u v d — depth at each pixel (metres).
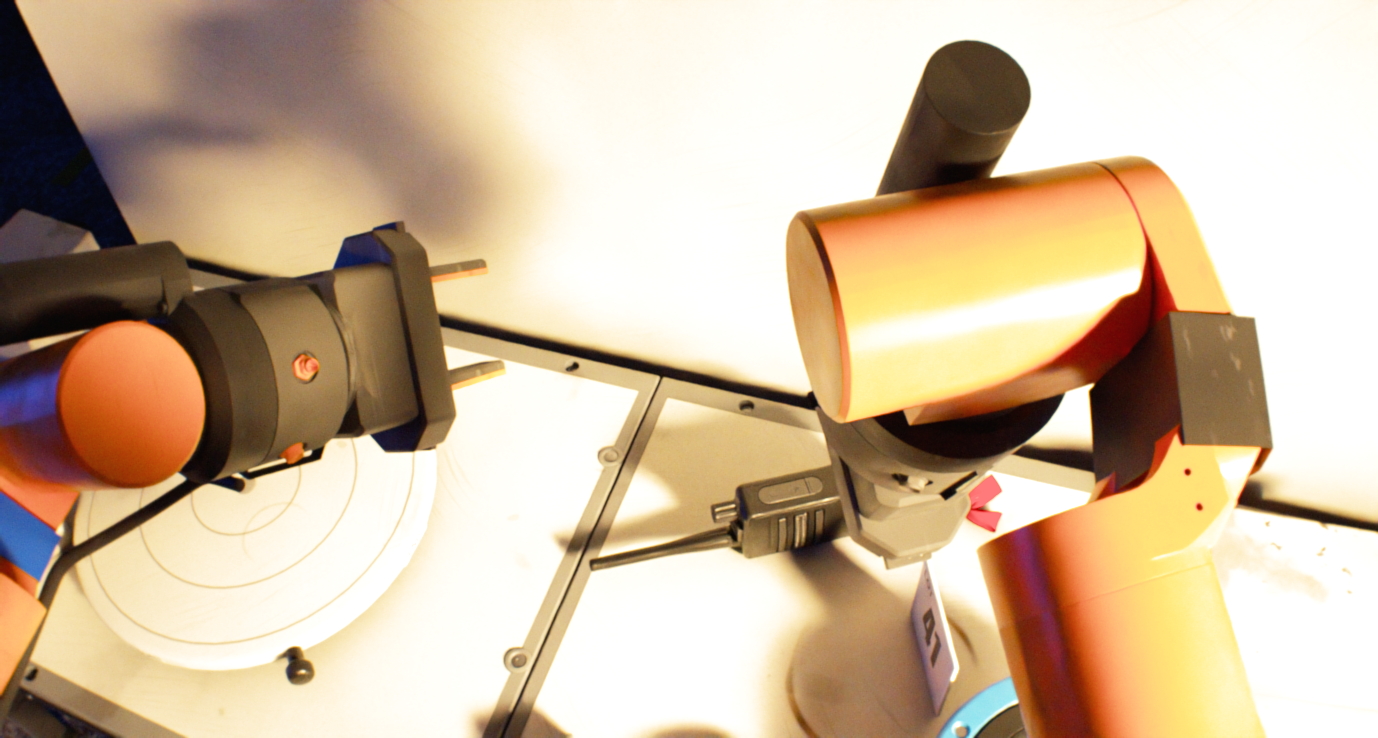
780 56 0.656
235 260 1.033
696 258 0.818
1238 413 0.276
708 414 0.846
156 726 0.686
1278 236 0.624
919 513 0.479
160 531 0.754
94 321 0.422
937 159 0.328
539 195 0.821
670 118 0.722
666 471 0.813
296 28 0.765
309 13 0.750
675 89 0.702
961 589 0.733
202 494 0.775
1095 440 0.340
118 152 0.960
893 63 0.632
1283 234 0.622
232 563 0.735
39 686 0.705
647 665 0.709
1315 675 0.624
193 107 0.873
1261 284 0.656
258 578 0.726
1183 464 0.272
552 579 0.756
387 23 0.735
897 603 0.730
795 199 0.741
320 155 0.868
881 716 0.676
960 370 0.301
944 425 0.361
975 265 0.293
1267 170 0.593
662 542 0.772
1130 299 0.299
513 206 0.840
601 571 0.759
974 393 0.317
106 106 0.912
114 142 0.950
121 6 0.804
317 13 0.747
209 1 0.770
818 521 0.728
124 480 0.375
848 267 0.291
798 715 0.679
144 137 0.929
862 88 0.654
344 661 0.718
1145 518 0.266
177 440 0.396
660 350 0.918
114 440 0.373
